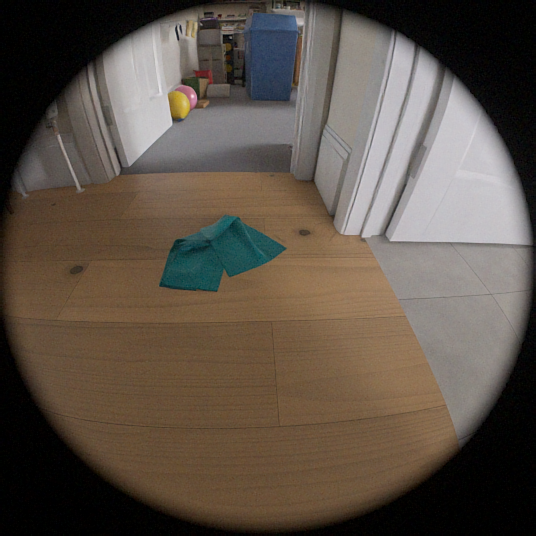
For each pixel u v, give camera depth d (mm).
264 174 993
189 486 280
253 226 717
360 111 555
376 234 703
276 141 1338
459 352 431
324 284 556
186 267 573
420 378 397
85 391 360
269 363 417
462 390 376
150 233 678
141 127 1108
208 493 275
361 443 325
